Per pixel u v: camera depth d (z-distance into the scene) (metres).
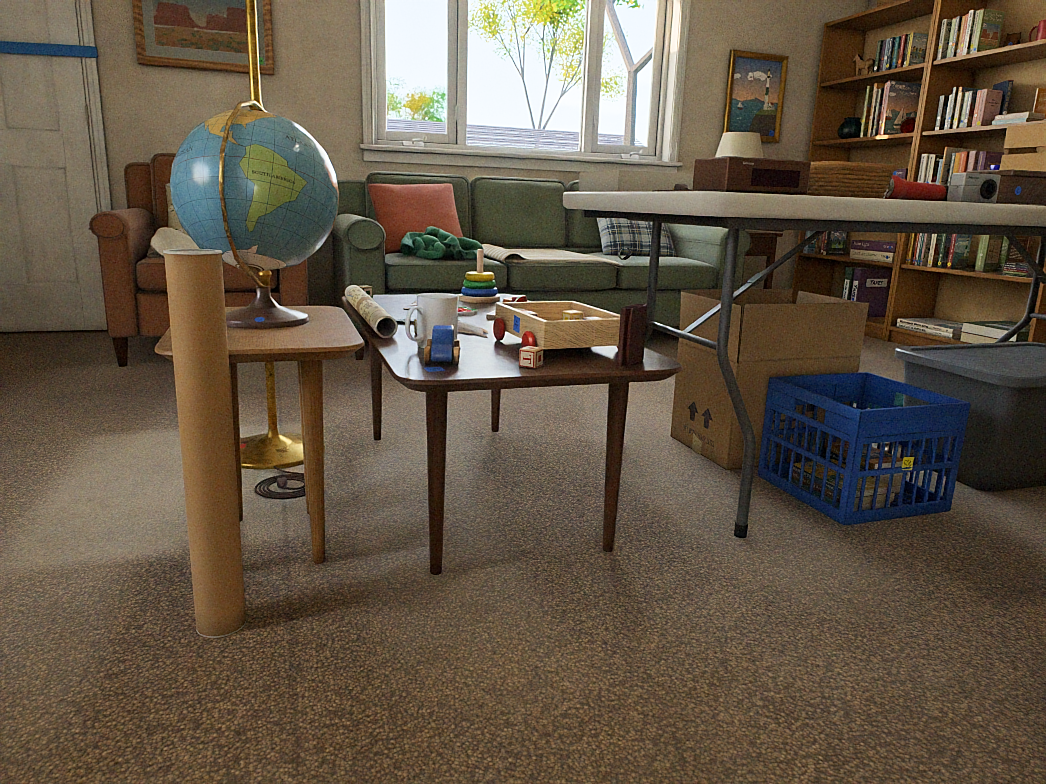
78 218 3.524
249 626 1.228
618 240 3.894
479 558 1.488
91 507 1.662
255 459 1.947
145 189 3.432
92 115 3.434
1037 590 1.437
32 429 2.177
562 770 0.940
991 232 1.604
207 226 1.287
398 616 1.272
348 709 1.038
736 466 2.041
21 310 3.540
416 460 2.031
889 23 4.409
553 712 1.046
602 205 1.770
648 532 1.633
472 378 1.220
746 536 1.625
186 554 1.463
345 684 1.090
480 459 2.056
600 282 3.478
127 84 3.456
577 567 1.465
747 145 4.201
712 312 1.831
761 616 1.312
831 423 1.725
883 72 4.132
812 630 1.273
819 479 1.808
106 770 0.914
